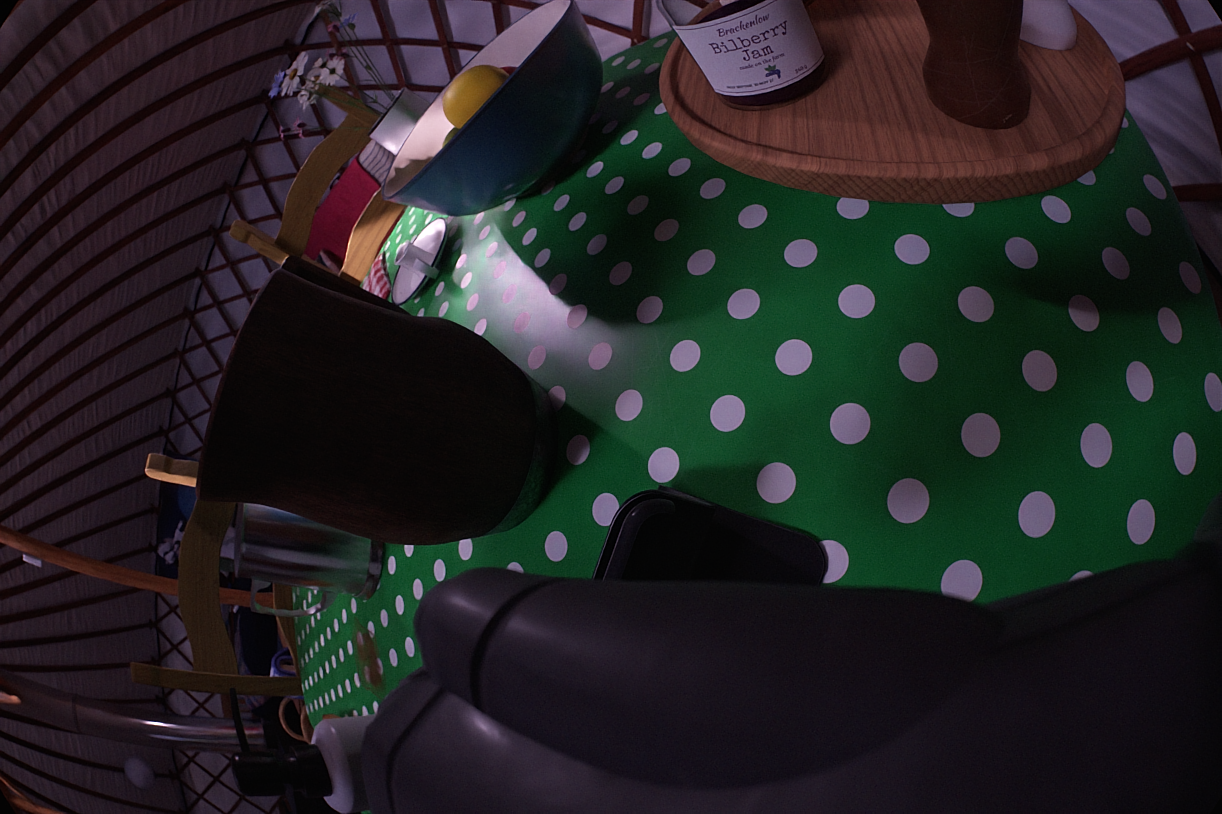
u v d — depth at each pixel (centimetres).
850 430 15.0
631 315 23.6
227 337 261.0
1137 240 6.8
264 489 12.4
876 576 12.8
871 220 16.2
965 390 12.3
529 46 32.2
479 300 34.7
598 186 29.3
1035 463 9.9
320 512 14.7
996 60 6.8
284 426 12.3
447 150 22.9
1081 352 9.1
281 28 98.5
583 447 23.0
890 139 12.6
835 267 16.9
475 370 18.9
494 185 27.9
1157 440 6.0
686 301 21.5
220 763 175.3
